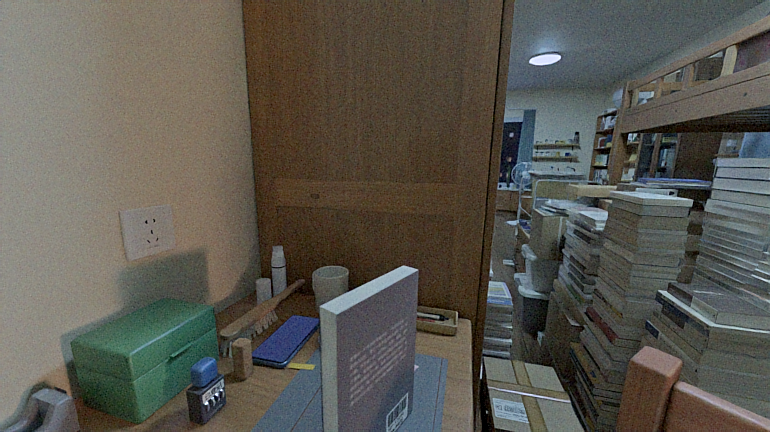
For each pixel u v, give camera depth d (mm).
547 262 1848
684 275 1285
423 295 708
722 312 704
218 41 646
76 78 419
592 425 1101
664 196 962
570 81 5699
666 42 3815
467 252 657
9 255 368
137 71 494
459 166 628
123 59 473
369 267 734
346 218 727
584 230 1368
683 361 771
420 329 622
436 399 439
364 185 696
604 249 1146
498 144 610
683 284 862
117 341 399
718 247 1089
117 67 466
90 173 442
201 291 648
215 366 406
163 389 422
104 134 456
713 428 284
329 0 642
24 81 370
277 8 677
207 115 632
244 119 737
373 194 694
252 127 751
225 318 660
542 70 5047
